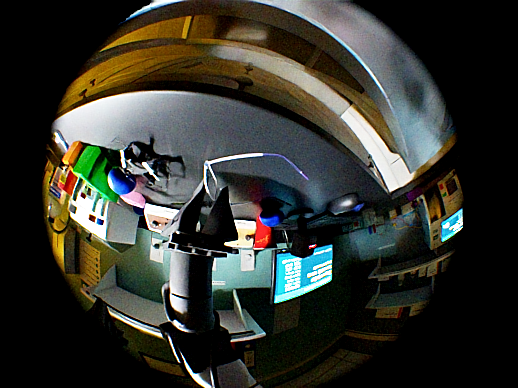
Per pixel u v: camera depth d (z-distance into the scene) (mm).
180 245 94
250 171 169
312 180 190
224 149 130
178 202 289
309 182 196
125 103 51
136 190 224
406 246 352
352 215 439
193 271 101
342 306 586
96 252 198
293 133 109
